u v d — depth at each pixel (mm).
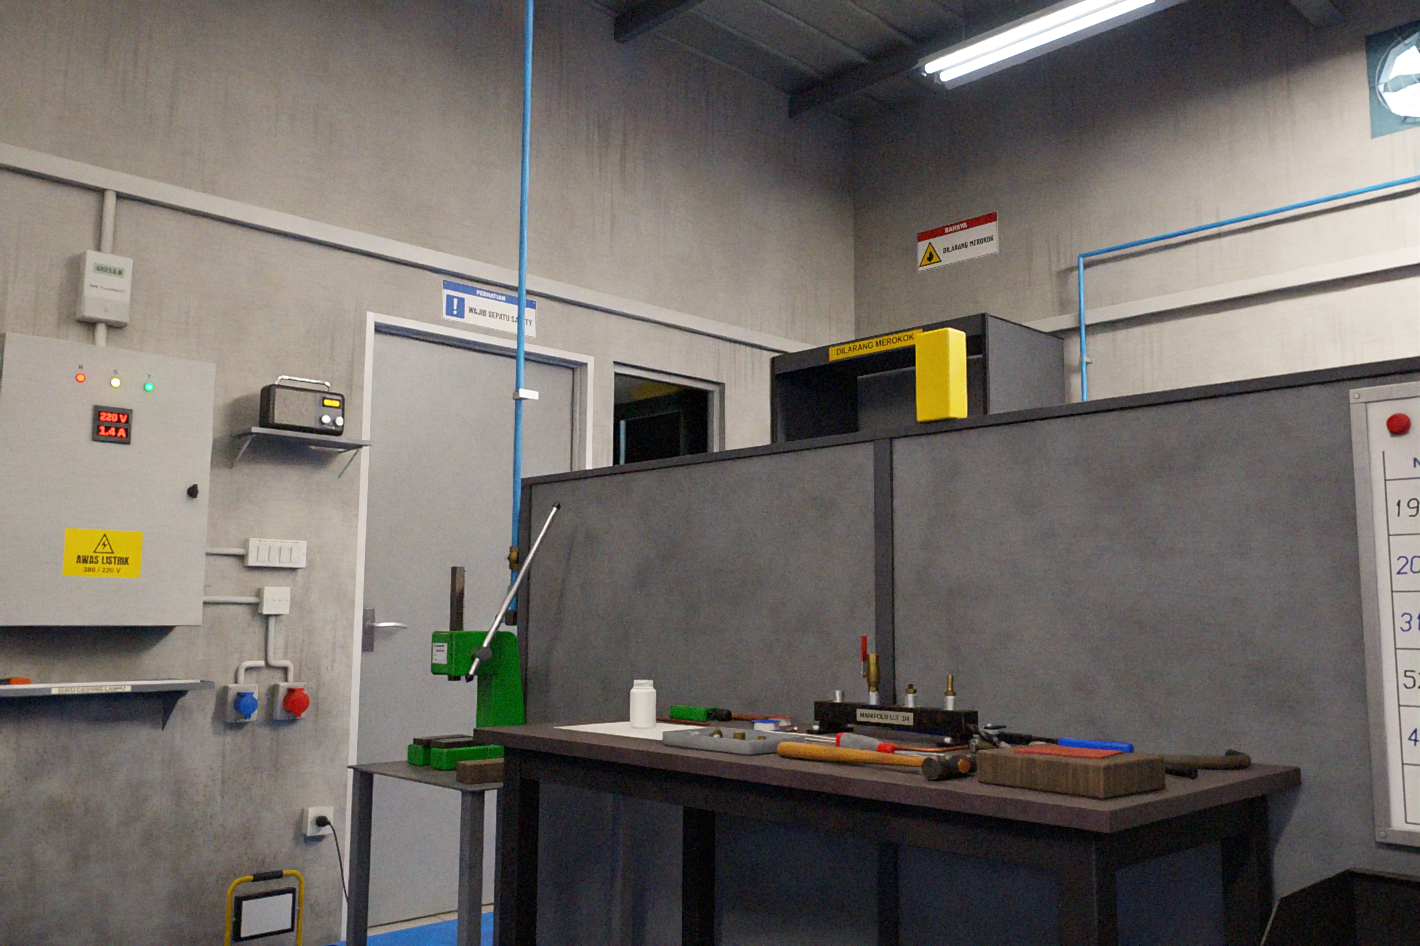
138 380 3360
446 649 2642
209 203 3684
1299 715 1700
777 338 5497
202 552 3446
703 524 2628
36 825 3250
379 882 4024
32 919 3226
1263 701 1737
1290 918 1453
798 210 5739
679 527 2684
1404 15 4246
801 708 2376
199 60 3739
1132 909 1851
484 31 4519
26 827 3233
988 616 2083
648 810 2676
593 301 4738
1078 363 5056
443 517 4313
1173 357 4755
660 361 5022
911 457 2234
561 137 4742
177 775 3519
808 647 2376
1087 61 5151
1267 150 4557
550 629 2999
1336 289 4332
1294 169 4477
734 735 1898
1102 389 4966
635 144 5021
